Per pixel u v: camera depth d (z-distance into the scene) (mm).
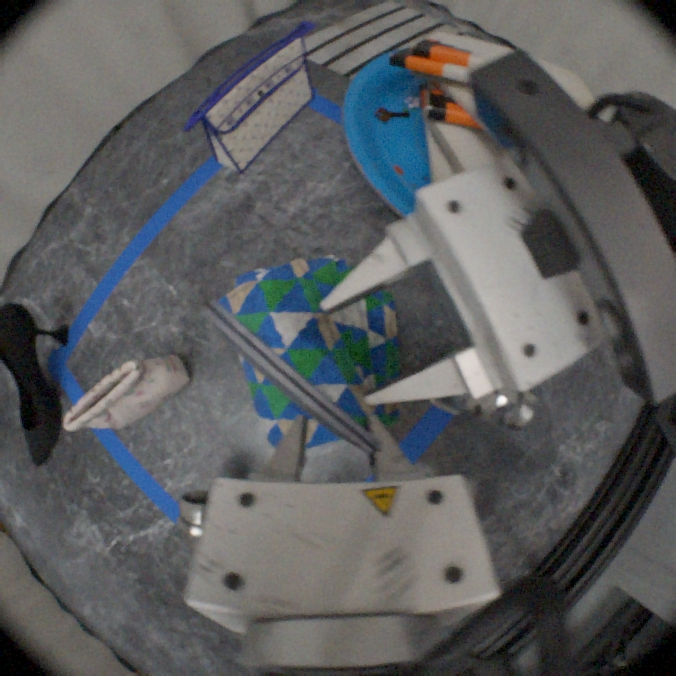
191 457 331
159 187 368
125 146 378
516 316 117
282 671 292
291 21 408
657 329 61
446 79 274
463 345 344
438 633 66
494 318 118
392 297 345
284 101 339
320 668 50
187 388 340
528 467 328
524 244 117
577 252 84
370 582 76
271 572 78
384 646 56
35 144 268
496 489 326
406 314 348
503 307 118
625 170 60
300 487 107
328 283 323
